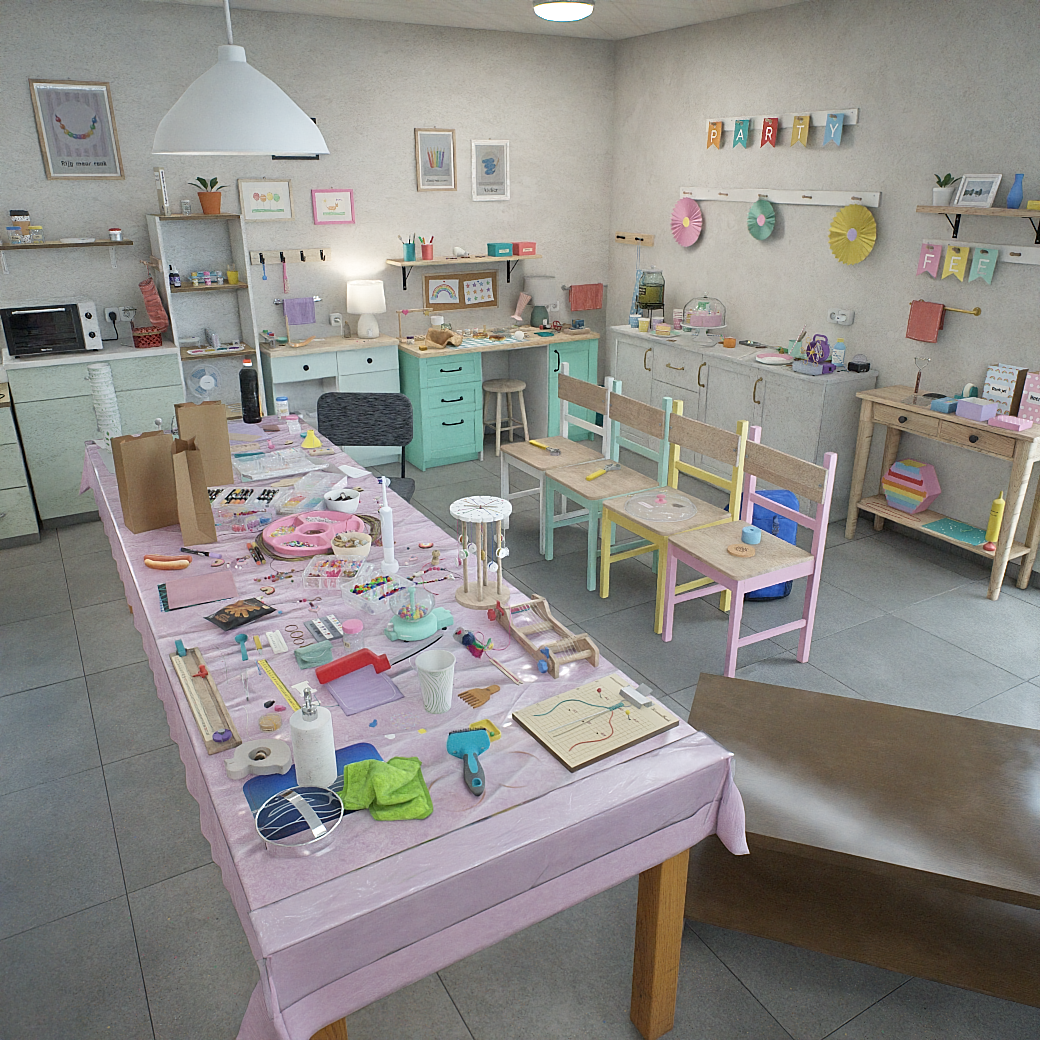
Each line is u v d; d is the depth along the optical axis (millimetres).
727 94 4905
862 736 2140
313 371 5015
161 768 2711
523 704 1738
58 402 4287
